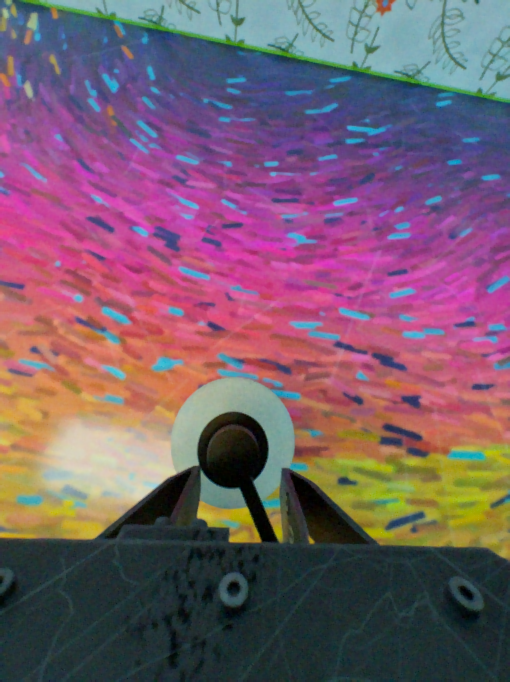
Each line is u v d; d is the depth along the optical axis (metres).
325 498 0.100
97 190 0.323
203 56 0.389
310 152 0.357
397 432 0.274
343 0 0.337
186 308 0.293
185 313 0.292
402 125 0.380
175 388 0.271
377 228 0.334
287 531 0.098
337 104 0.382
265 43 0.390
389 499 0.258
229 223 0.323
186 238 0.314
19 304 0.283
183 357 0.280
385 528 0.252
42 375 0.267
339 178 0.350
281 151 0.355
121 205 0.320
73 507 0.241
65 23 0.388
